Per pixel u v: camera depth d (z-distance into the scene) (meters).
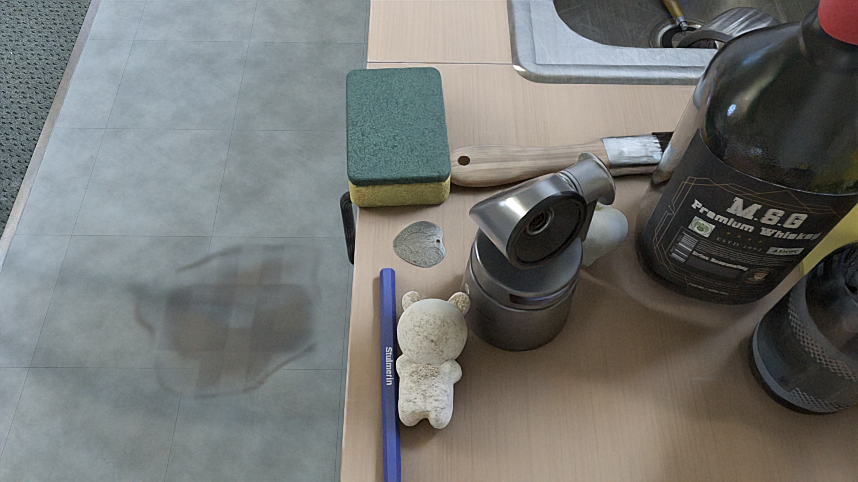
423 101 0.456
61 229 1.490
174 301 1.405
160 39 1.800
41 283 1.421
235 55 1.775
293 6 1.876
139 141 1.621
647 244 0.404
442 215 0.448
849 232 0.444
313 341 1.364
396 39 0.533
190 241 1.480
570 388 0.388
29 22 1.829
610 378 0.391
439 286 0.420
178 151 1.607
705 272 0.384
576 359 0.397
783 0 0.812
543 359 0.397
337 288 1.427
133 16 1.844
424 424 0.376
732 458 0.369
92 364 1.331
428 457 0.366
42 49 1.778
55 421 1.272
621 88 0.510
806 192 0.312
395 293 0.417
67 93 1.696
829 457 0.370
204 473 1.228
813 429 0.378
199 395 1.303
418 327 0.366
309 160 1.600
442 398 0.358
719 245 0.361
